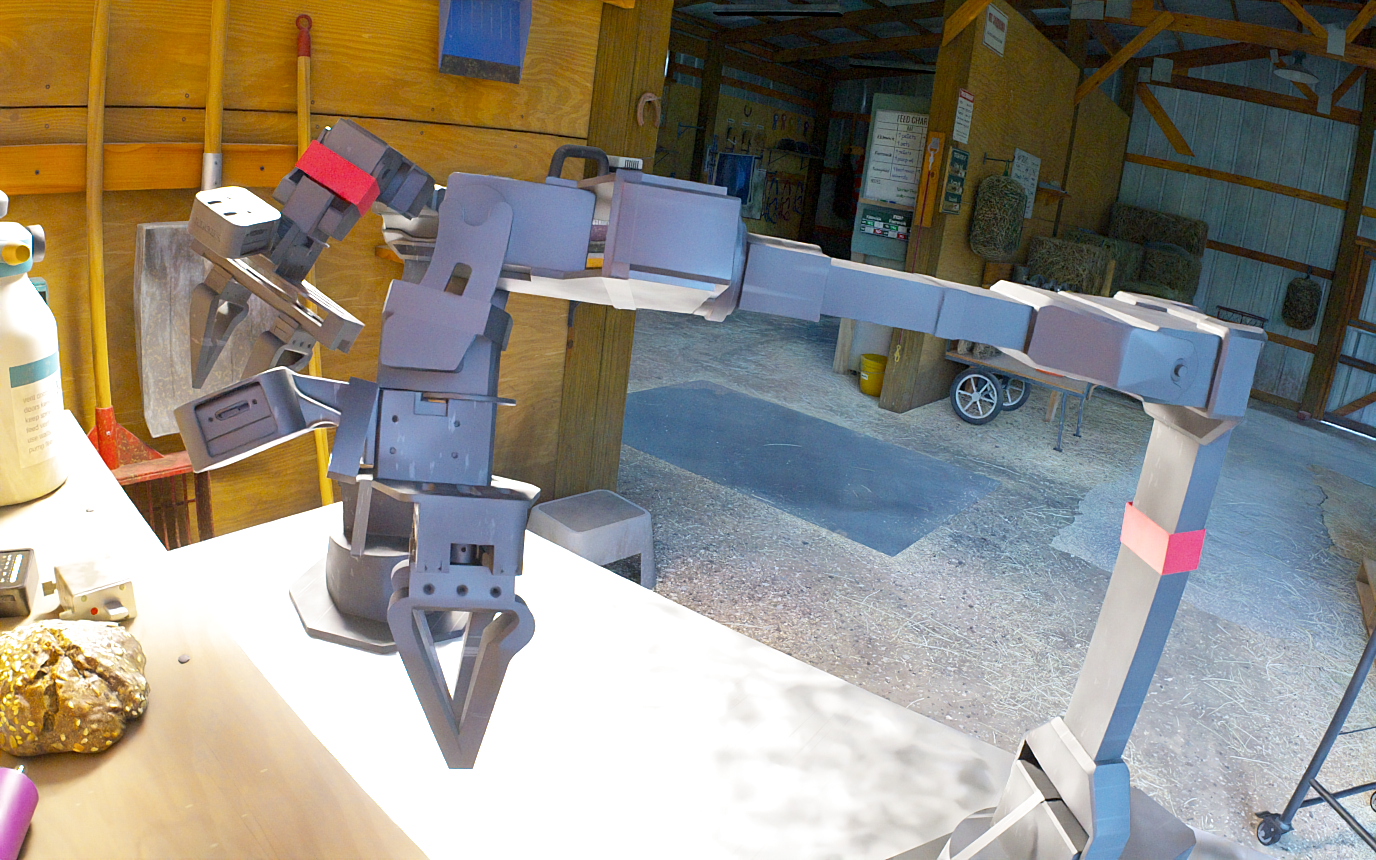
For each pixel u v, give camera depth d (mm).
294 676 708
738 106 8550
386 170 587
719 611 2337
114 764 372
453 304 302
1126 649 413
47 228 1317
